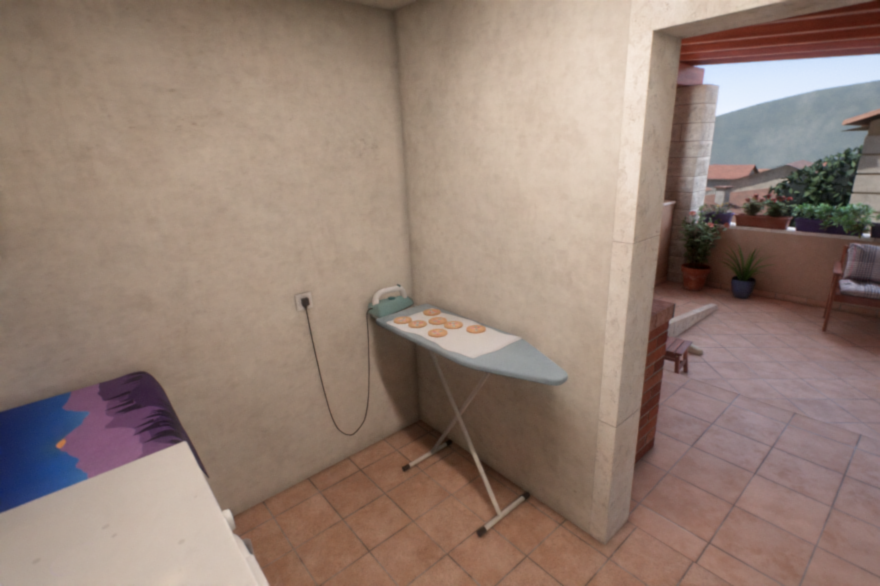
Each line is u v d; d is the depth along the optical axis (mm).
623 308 1644
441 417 2764
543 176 1781
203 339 1959
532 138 1778
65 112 1514
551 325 1927
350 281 2389
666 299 5804
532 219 1872
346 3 2065
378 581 1859
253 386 2155
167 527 951
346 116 2180
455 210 2224
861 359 4098
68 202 1568
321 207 2193
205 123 1793
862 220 4856
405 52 2235
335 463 2577
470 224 2165
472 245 2189
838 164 15465
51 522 977
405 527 2120
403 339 2721
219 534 928
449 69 2034
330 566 1935
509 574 1866
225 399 2078
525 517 2149
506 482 2378
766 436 2660
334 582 1862
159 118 1690
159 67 1657
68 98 1512
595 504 1968
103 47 1543
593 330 1769
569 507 2099
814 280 5363
